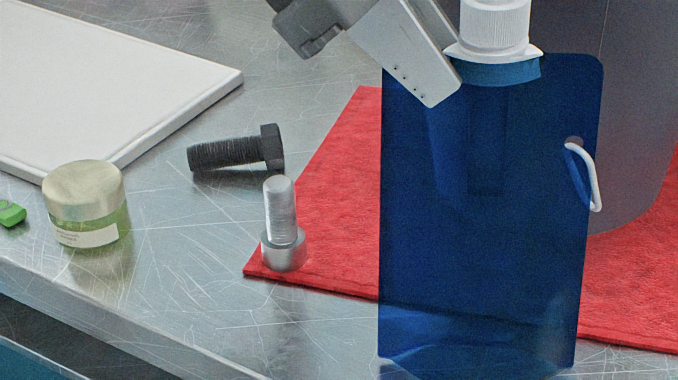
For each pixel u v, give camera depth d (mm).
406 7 574
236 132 955
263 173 911
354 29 588
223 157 900
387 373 746
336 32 541
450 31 602
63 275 836
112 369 1566
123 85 994
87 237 842
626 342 749
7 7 1108
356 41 592
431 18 601
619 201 806
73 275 835
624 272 796
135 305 808
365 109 959
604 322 761
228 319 792
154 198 896
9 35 1068
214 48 1054
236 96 994
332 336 774
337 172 898
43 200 903
